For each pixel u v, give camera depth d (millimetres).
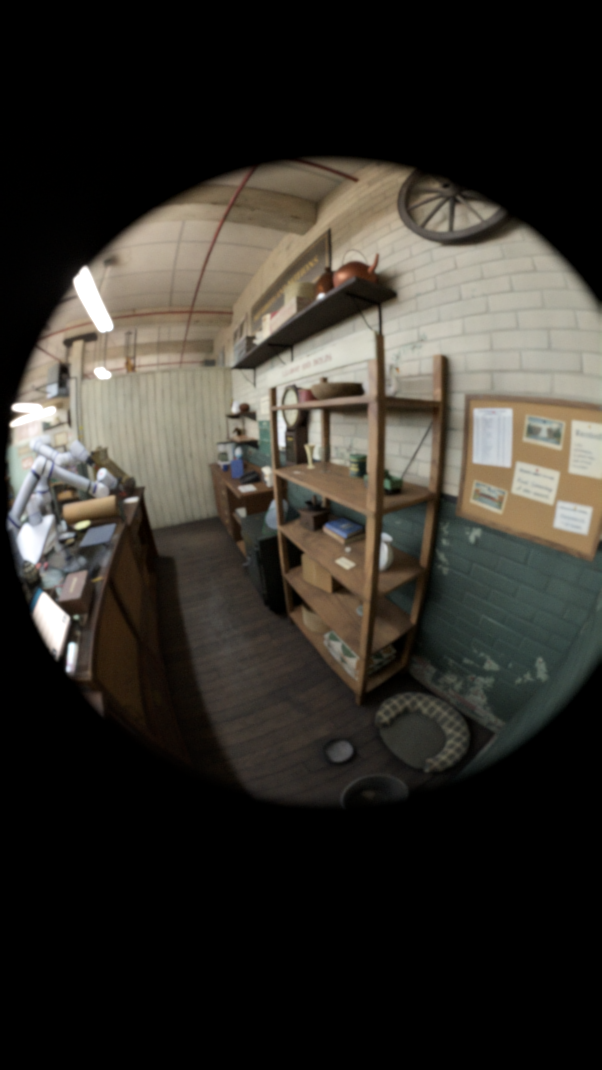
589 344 428
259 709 1112
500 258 564
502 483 794
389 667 1302
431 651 1182
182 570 2495
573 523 579
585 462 528
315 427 1824
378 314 1118
